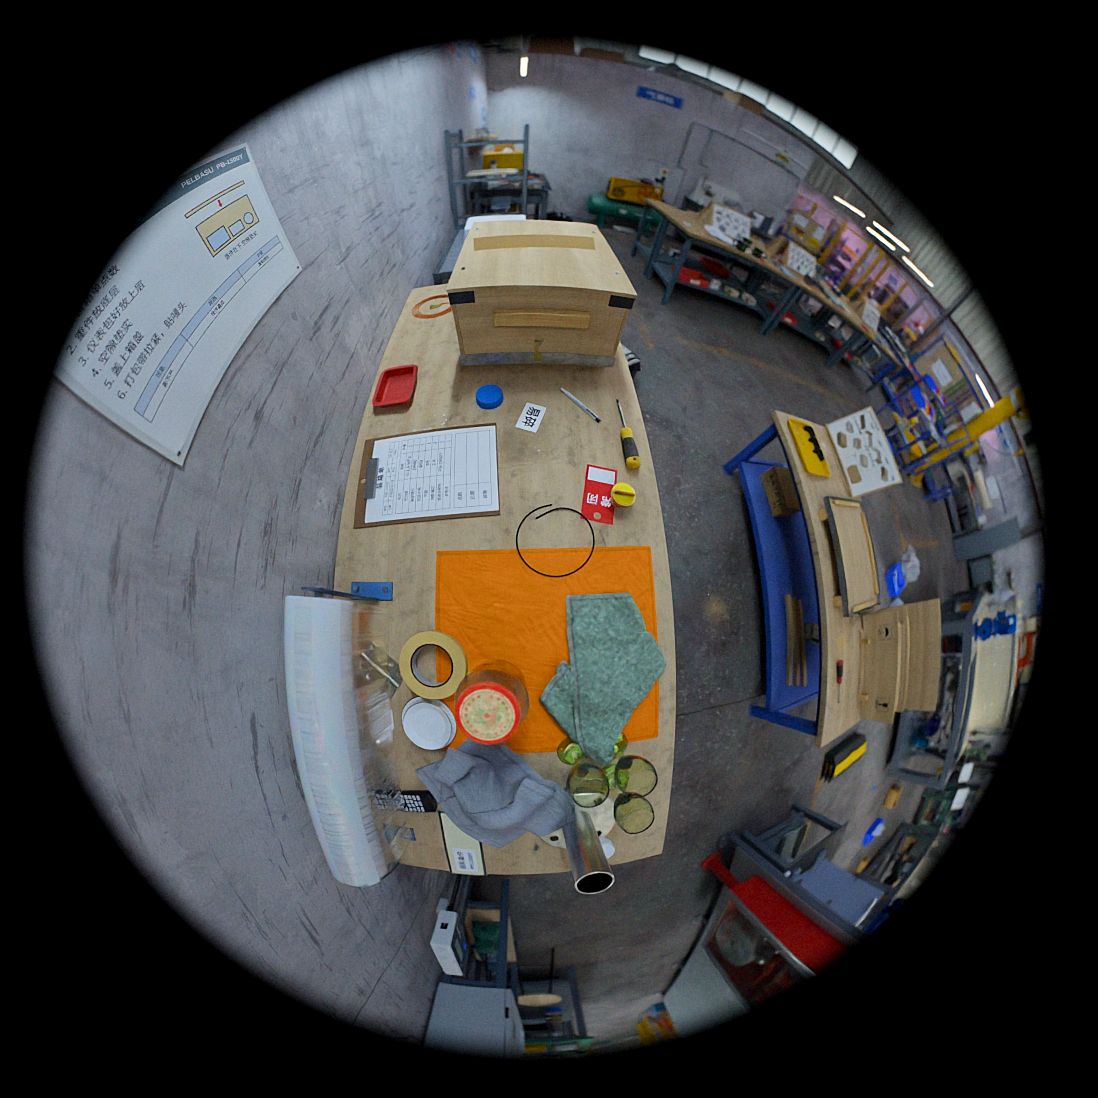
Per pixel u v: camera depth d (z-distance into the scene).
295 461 0.419
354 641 0.524
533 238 0.468
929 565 1.568
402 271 0.692
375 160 0.256
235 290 0.167
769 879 0.547
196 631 0.201
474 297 0.451
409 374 0.675
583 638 0.531
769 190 1.200
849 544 0.833
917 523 1.690
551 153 1.541
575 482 0.621
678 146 1.084
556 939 0.793
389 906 0.350
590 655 0.521
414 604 0.548
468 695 0.349
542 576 0.571
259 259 0.176
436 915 0.540
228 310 0.174
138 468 0.114
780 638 1.182
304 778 0.258
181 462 0.177
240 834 0.138
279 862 0.169
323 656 0.318
